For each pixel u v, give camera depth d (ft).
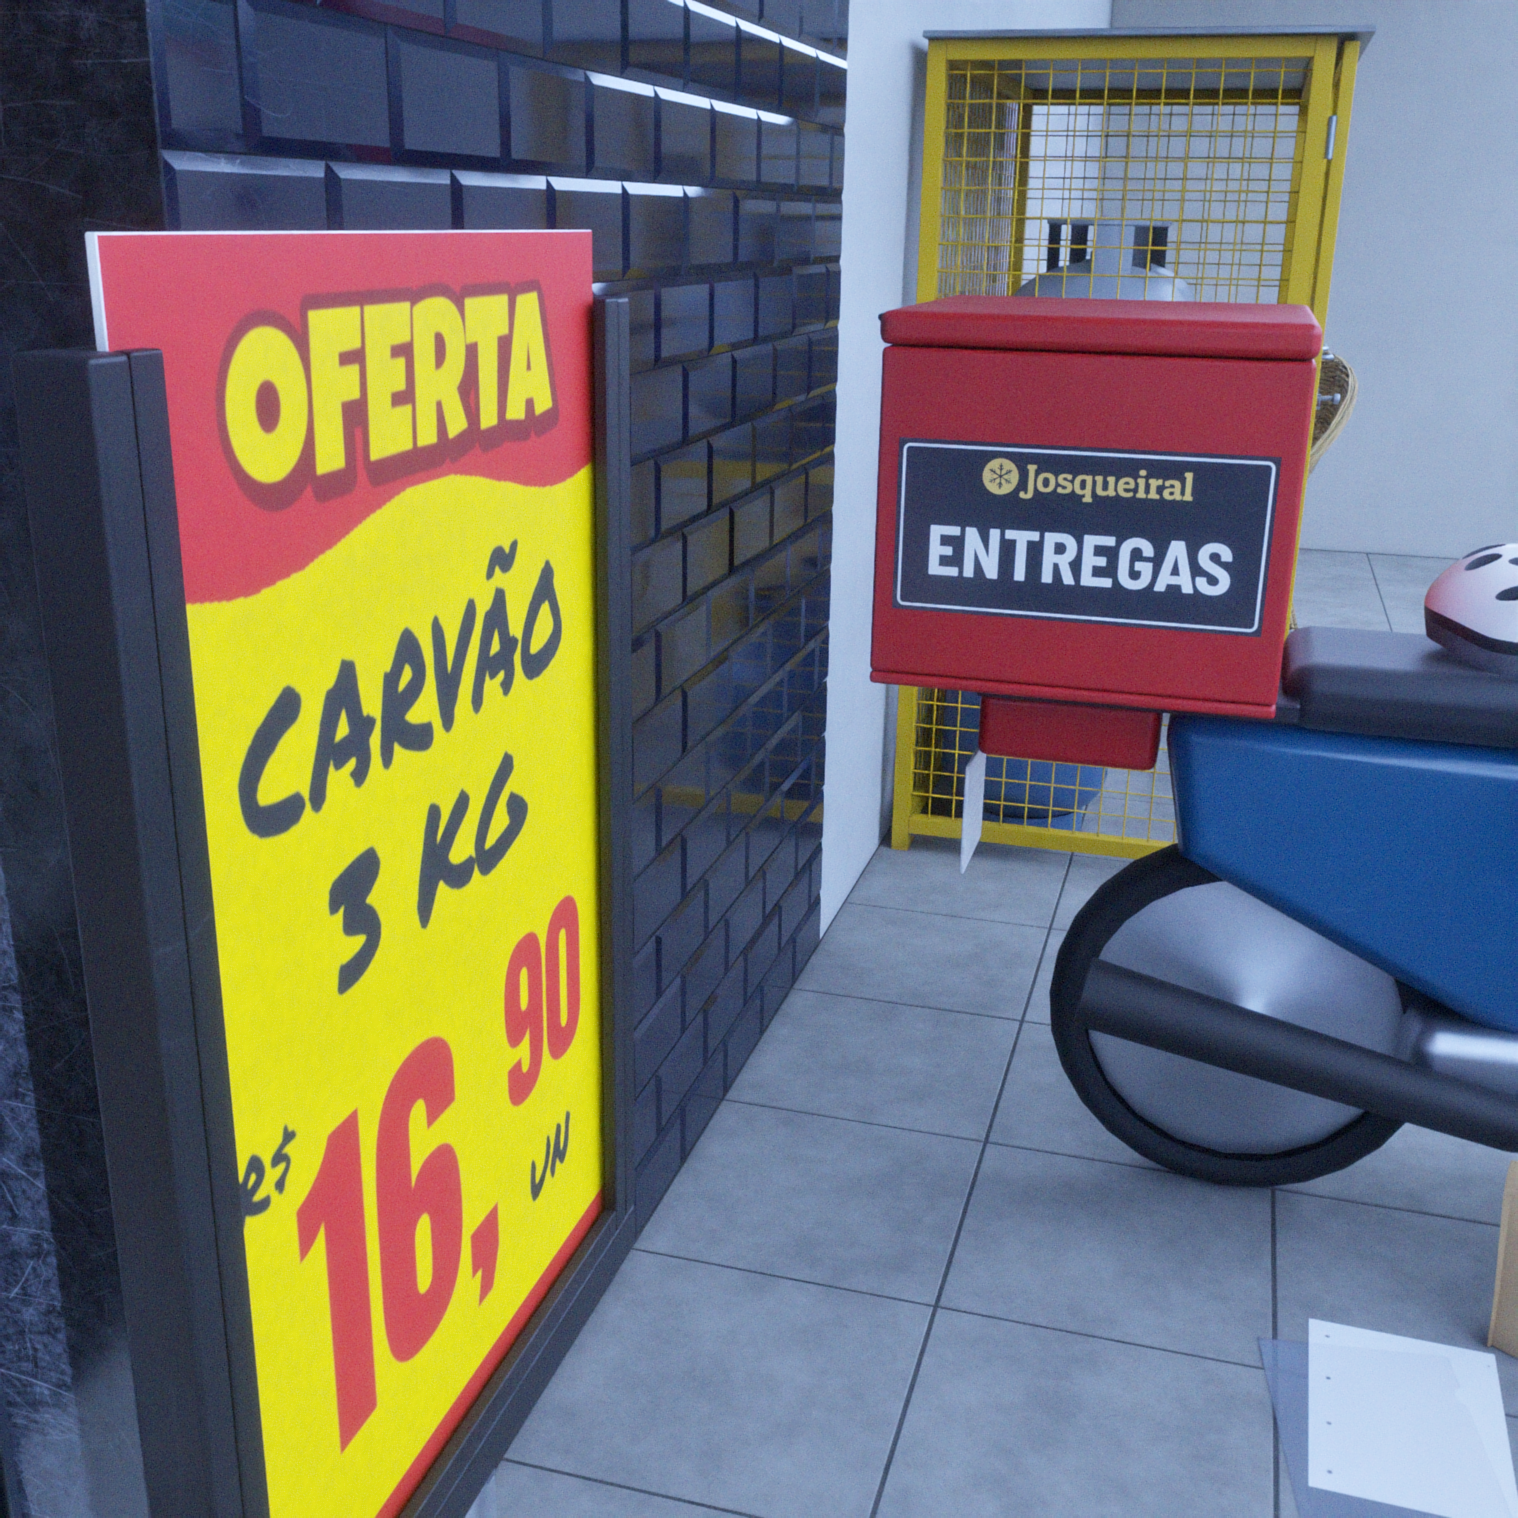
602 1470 5.774
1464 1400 6.191
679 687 6.890
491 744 1.955
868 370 9.724
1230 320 5.806
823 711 9.440
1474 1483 5.782
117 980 1.326
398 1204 1.842
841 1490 5.702
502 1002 2.067
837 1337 6.482
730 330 7.008
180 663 1.302
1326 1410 6.126
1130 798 12.626
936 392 6.140
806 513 8.602
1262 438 5.867
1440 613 6.473
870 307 9.603
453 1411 2.051
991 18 12.557
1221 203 21.550
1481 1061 6.631
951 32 9.763
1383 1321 6.633
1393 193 20.958
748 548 7.618
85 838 1.293
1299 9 20.646
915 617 6.418
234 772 1.443
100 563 1.213
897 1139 7.885
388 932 1.752
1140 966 7.336
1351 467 22.059
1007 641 6.344
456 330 1.760
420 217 4.329
